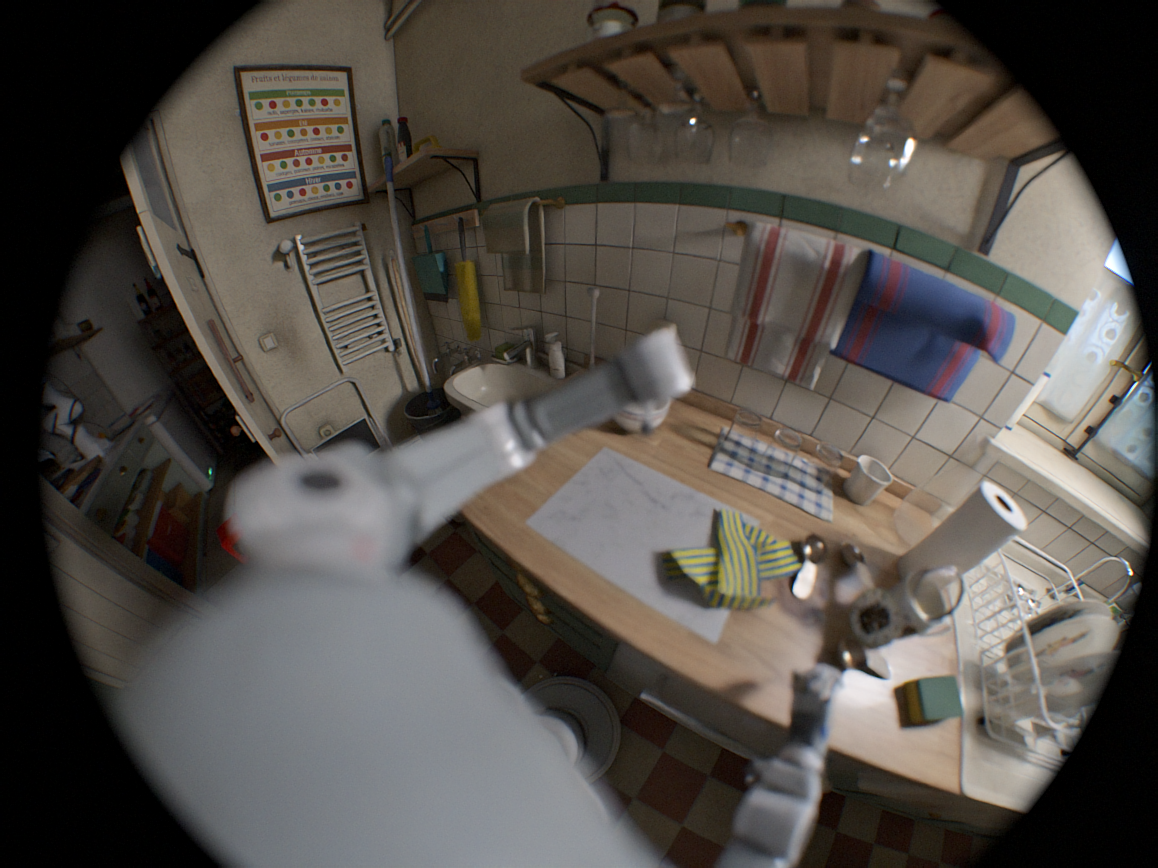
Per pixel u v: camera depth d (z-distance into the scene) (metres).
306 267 0.735
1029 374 0.235
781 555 0.424
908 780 0.155
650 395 0.254
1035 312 0.191
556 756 0.060
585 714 0.763
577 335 0.892
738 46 0.177
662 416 0.625
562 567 0.427
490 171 0.701
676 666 0.318
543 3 0.297
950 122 0.134
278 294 0.726
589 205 0.619
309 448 1.071
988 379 0.300
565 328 0.904
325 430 1.100
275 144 0.437
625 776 0.693
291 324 0.819
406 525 0.171
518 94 0.498
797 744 0.183
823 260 0.363
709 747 0.753
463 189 0.795
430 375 1.536
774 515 0.503
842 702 0.251
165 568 0.701
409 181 0.806
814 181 0.348
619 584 0.407
